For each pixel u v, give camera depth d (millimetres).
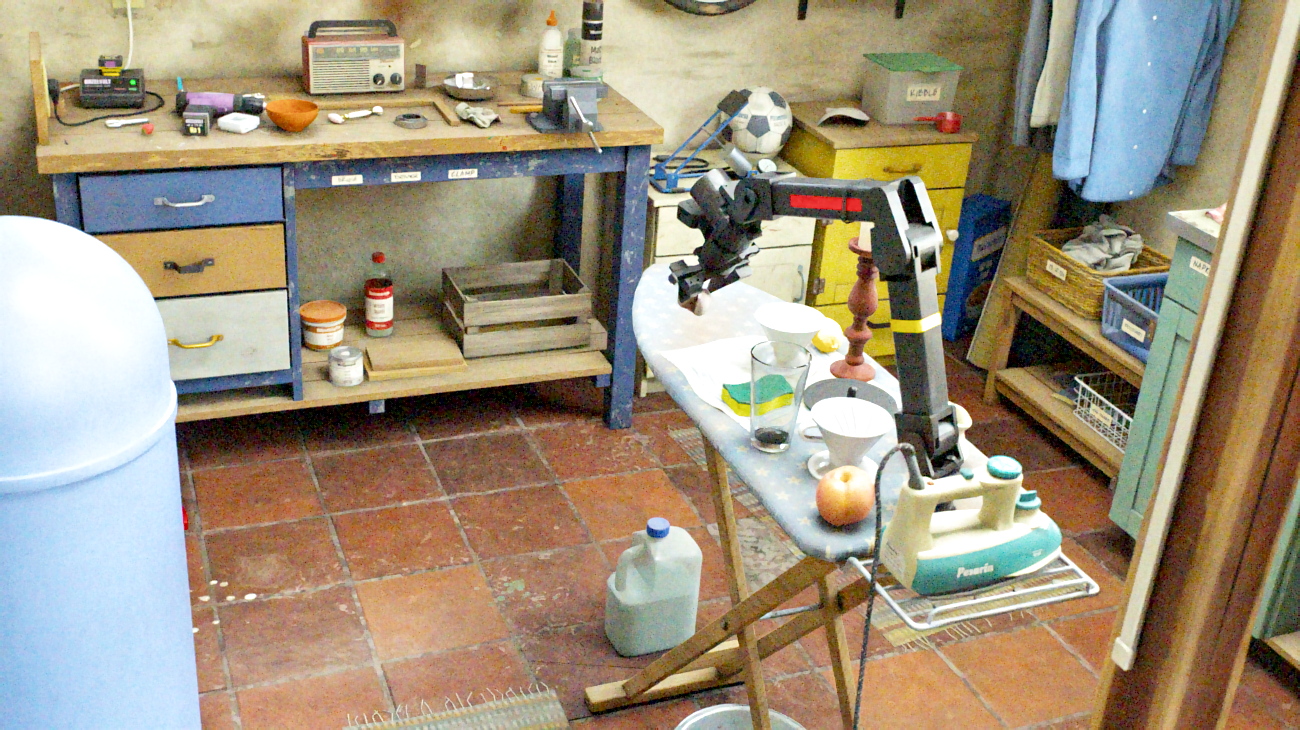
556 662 2948
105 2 3442
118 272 2181
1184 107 3668
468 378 3664
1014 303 4044
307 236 3897
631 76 4064
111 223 3103
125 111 3291
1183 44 3586
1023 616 3228
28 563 2131
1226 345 1300
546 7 3877
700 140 4242
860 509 1838
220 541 3255
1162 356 3231
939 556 1723
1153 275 3755
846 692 2337
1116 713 1501
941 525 1775
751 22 4138
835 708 2882
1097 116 3558
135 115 3269
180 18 3524
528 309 3761
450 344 3754
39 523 2111
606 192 4166
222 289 3265
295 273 3336
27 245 2092
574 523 3439
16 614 2163
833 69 4313
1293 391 1289
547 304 3777
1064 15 3512
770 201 1952
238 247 3237
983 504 1788
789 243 4020
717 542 3415
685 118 4190
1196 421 1340
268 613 3025
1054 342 4334
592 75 3636
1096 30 3469
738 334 2410
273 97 3486
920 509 1708
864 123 4127
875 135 4021
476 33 3833
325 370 3644
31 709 2244
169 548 2340
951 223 4226
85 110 3275
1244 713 2969
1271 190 1232
